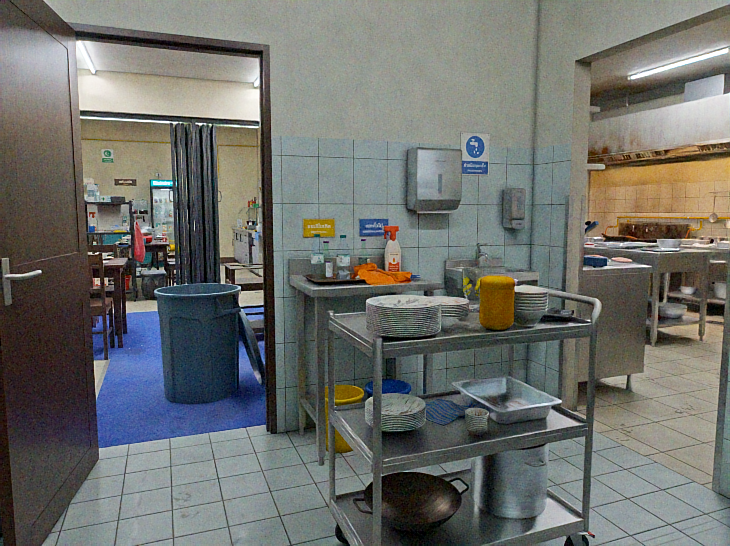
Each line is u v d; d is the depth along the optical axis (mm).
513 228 3263
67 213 2245
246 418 3123
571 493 2293
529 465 1783
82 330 2399
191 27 2562
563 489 2328
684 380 3832
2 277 1668
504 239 3326
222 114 6529
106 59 5589
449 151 2968
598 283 3362
